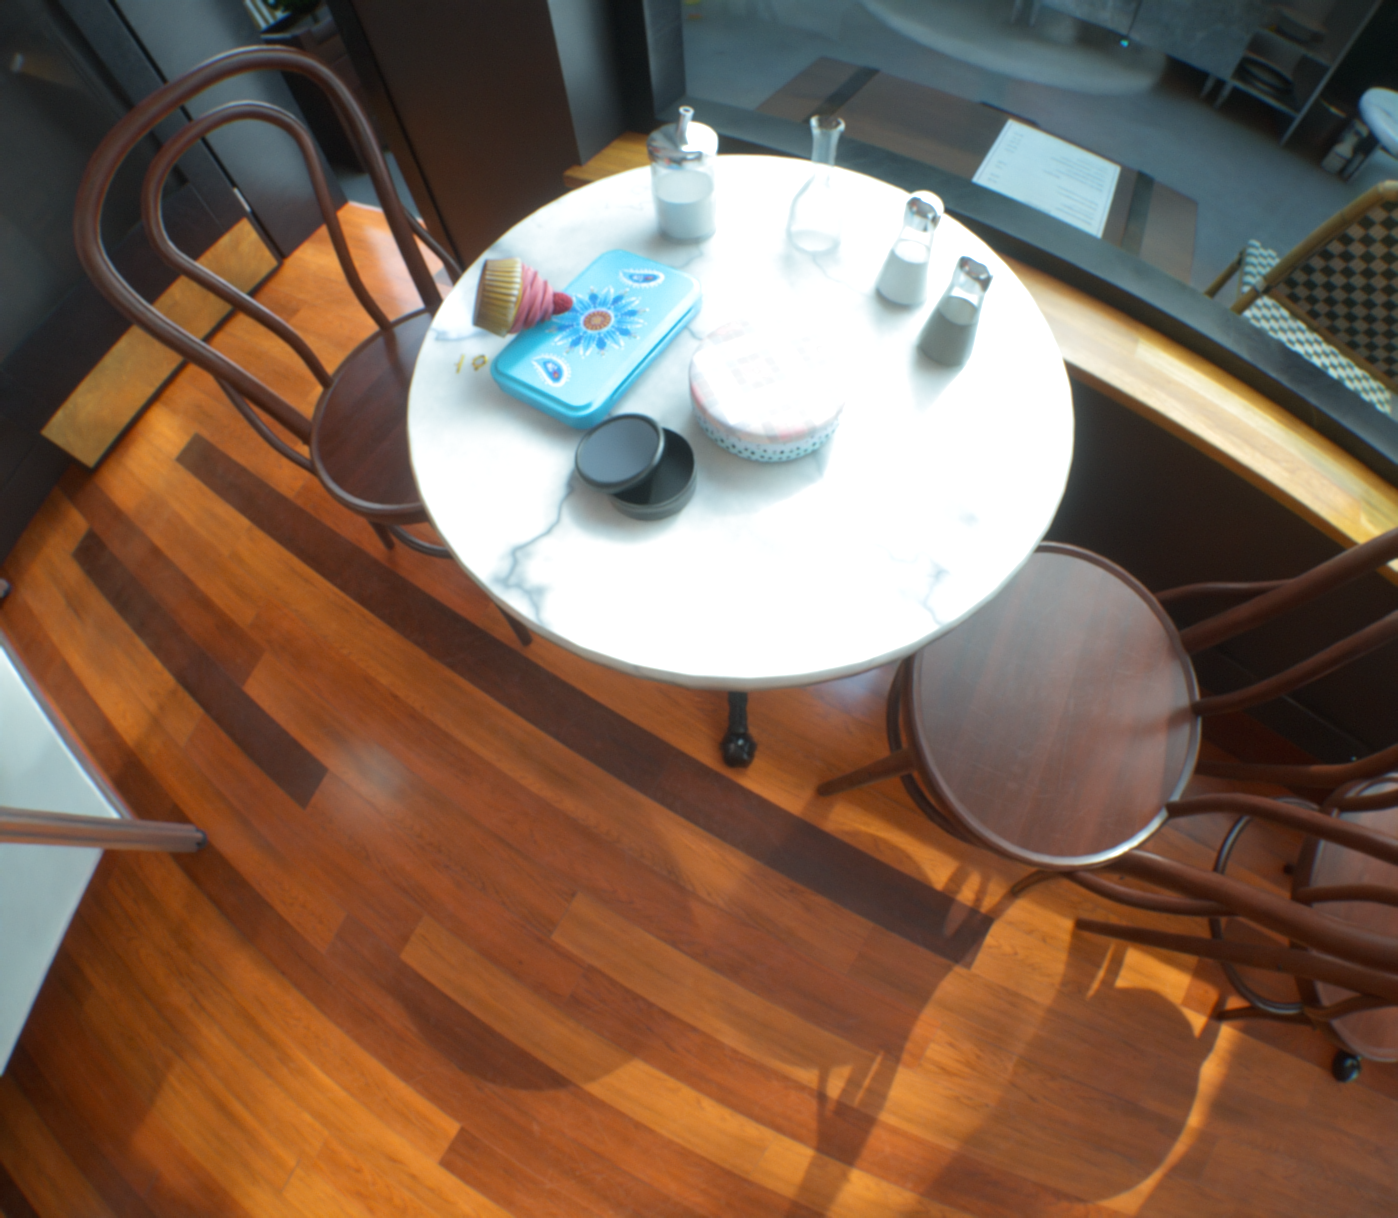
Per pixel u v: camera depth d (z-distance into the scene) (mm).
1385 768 590
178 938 991
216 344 1550
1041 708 684
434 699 1166
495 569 443
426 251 1619
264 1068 909
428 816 1089
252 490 1351
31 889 801
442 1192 843
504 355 481
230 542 1303
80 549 1322
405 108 879
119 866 1037
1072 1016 933
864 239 556
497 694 1167
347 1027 949
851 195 582
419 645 1204
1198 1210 767
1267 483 653
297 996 964
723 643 421
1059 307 740
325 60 1419
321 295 1584
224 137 1248
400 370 879
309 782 1110
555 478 468
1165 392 692
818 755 1117
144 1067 888
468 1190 847
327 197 695
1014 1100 887
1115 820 635
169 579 1276
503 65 726
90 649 1217
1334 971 482
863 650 417
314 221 1676
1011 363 500
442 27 692
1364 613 721
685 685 431
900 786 1093
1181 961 949
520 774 1115
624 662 419
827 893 1034
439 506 463
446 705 1161
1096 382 707
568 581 439
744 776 1108
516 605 434
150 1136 835
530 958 1003
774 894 1037
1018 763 664
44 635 1235
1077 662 701
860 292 529
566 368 473
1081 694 688
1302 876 602
